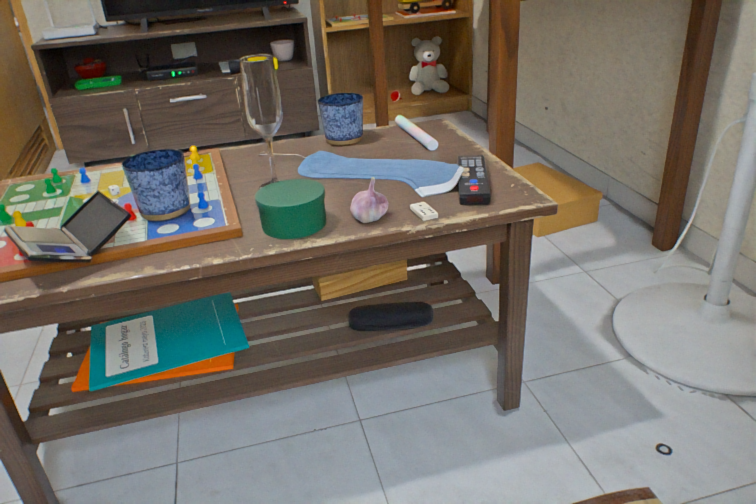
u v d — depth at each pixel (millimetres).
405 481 1006
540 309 1414
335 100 1253
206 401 1001
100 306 851
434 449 1063
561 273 1547
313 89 2506
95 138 2380
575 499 955
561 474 998
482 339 1099
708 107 1464
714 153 1342
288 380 1034
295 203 852
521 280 1003
